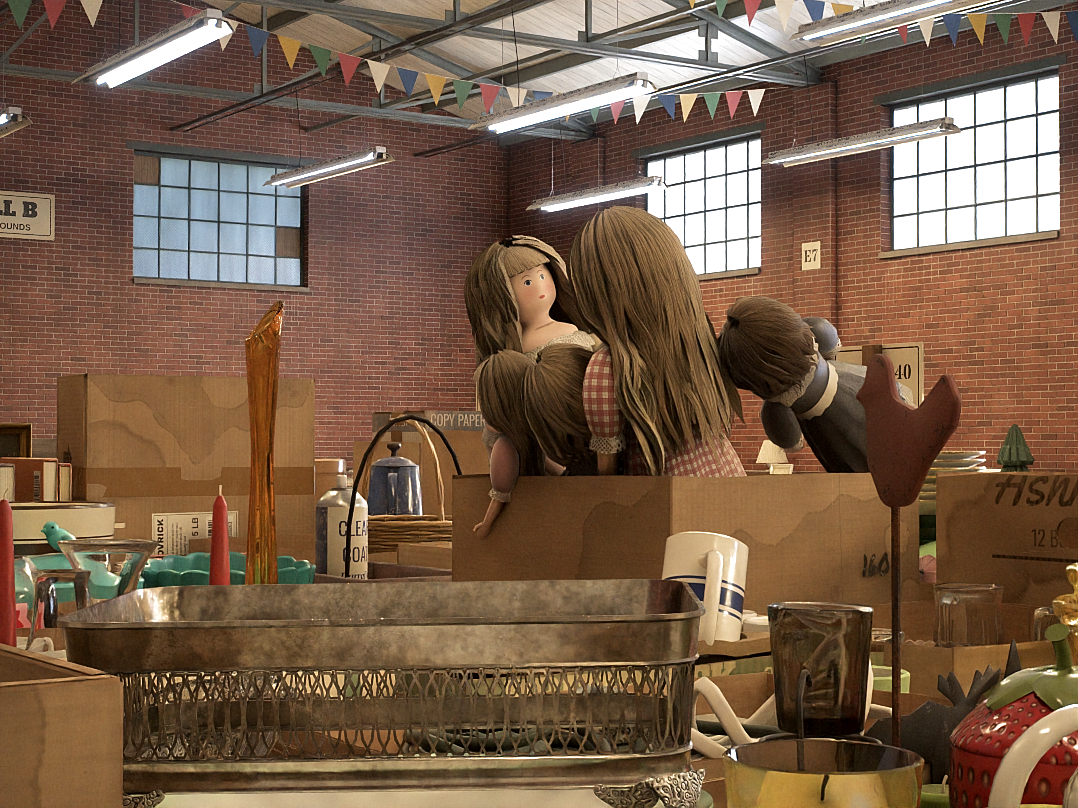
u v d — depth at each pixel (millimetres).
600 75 22254
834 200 19906
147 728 686
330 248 23890
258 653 683
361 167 18820
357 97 24156
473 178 25155
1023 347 17700
